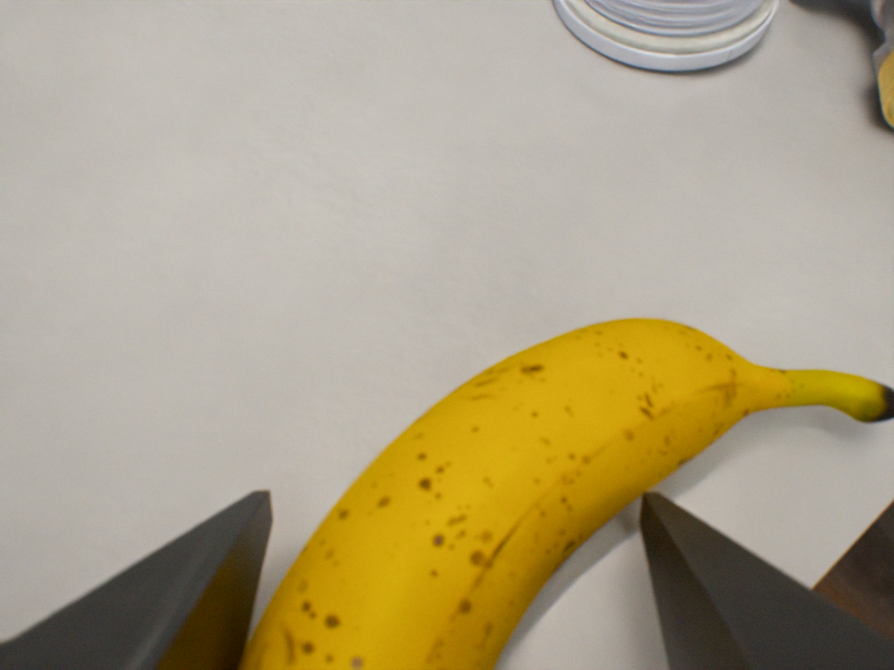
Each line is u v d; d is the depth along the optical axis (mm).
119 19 201
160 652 76
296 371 154
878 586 141
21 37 195
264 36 202
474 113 193
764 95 205
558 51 207
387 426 149
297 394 151
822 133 199
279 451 145
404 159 184
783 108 203
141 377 151
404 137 188
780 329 167
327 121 188
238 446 145
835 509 147
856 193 189
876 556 144
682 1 190
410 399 152
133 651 77
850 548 145
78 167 176
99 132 181
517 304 166
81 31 198
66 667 74
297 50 200
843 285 175
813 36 219
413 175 182
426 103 194
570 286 169
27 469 140
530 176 184
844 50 217
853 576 142
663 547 108
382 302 163
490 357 159
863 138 199
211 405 149
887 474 152
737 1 192
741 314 169
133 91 189
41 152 177
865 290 174
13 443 142
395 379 154
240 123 186
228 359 154
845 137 199
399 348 158
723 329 166
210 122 185
